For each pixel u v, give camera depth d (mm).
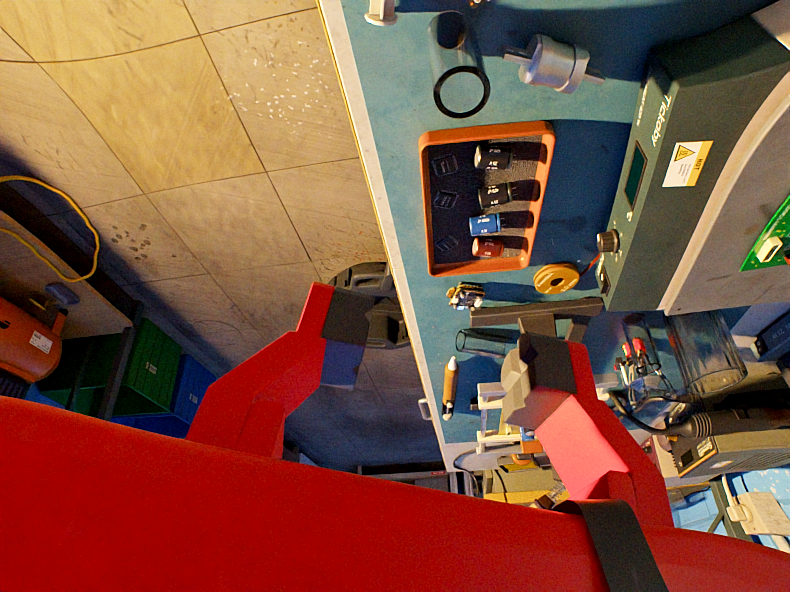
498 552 61
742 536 942
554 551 63
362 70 276
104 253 1562
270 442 72
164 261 1612
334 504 61
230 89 1066
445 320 528
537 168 338
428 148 321
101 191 1317
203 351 2193
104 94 1052
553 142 305
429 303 497
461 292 456
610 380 456
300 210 1414
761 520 871
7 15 942
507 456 1051
